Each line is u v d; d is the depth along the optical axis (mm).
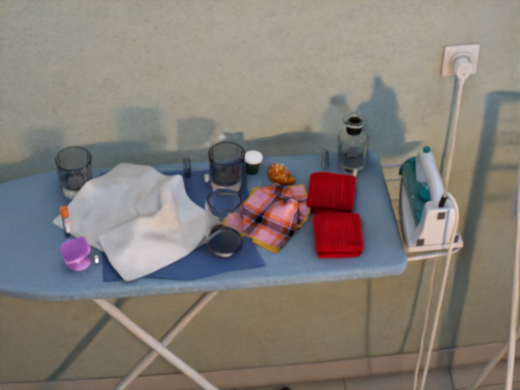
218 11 2495
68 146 2697
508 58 2602
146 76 2588
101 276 2420
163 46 2543
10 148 2694
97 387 3211
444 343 3188
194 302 3028
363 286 3025
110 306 2639
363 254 2426
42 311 3025
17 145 2689
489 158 2780
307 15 2511
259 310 3059
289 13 2506
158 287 2394
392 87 2636
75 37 2519
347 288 3026
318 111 2668
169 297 3012
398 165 2661
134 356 3148
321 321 3099
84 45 2533
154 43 2537
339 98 2648
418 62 2598
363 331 3134
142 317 3054
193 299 3021
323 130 2702
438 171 2635
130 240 2453
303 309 3066
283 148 2728
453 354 3208
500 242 2957
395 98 2655
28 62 2553
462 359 3225
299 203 2551
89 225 2524
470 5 2512
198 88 2614
